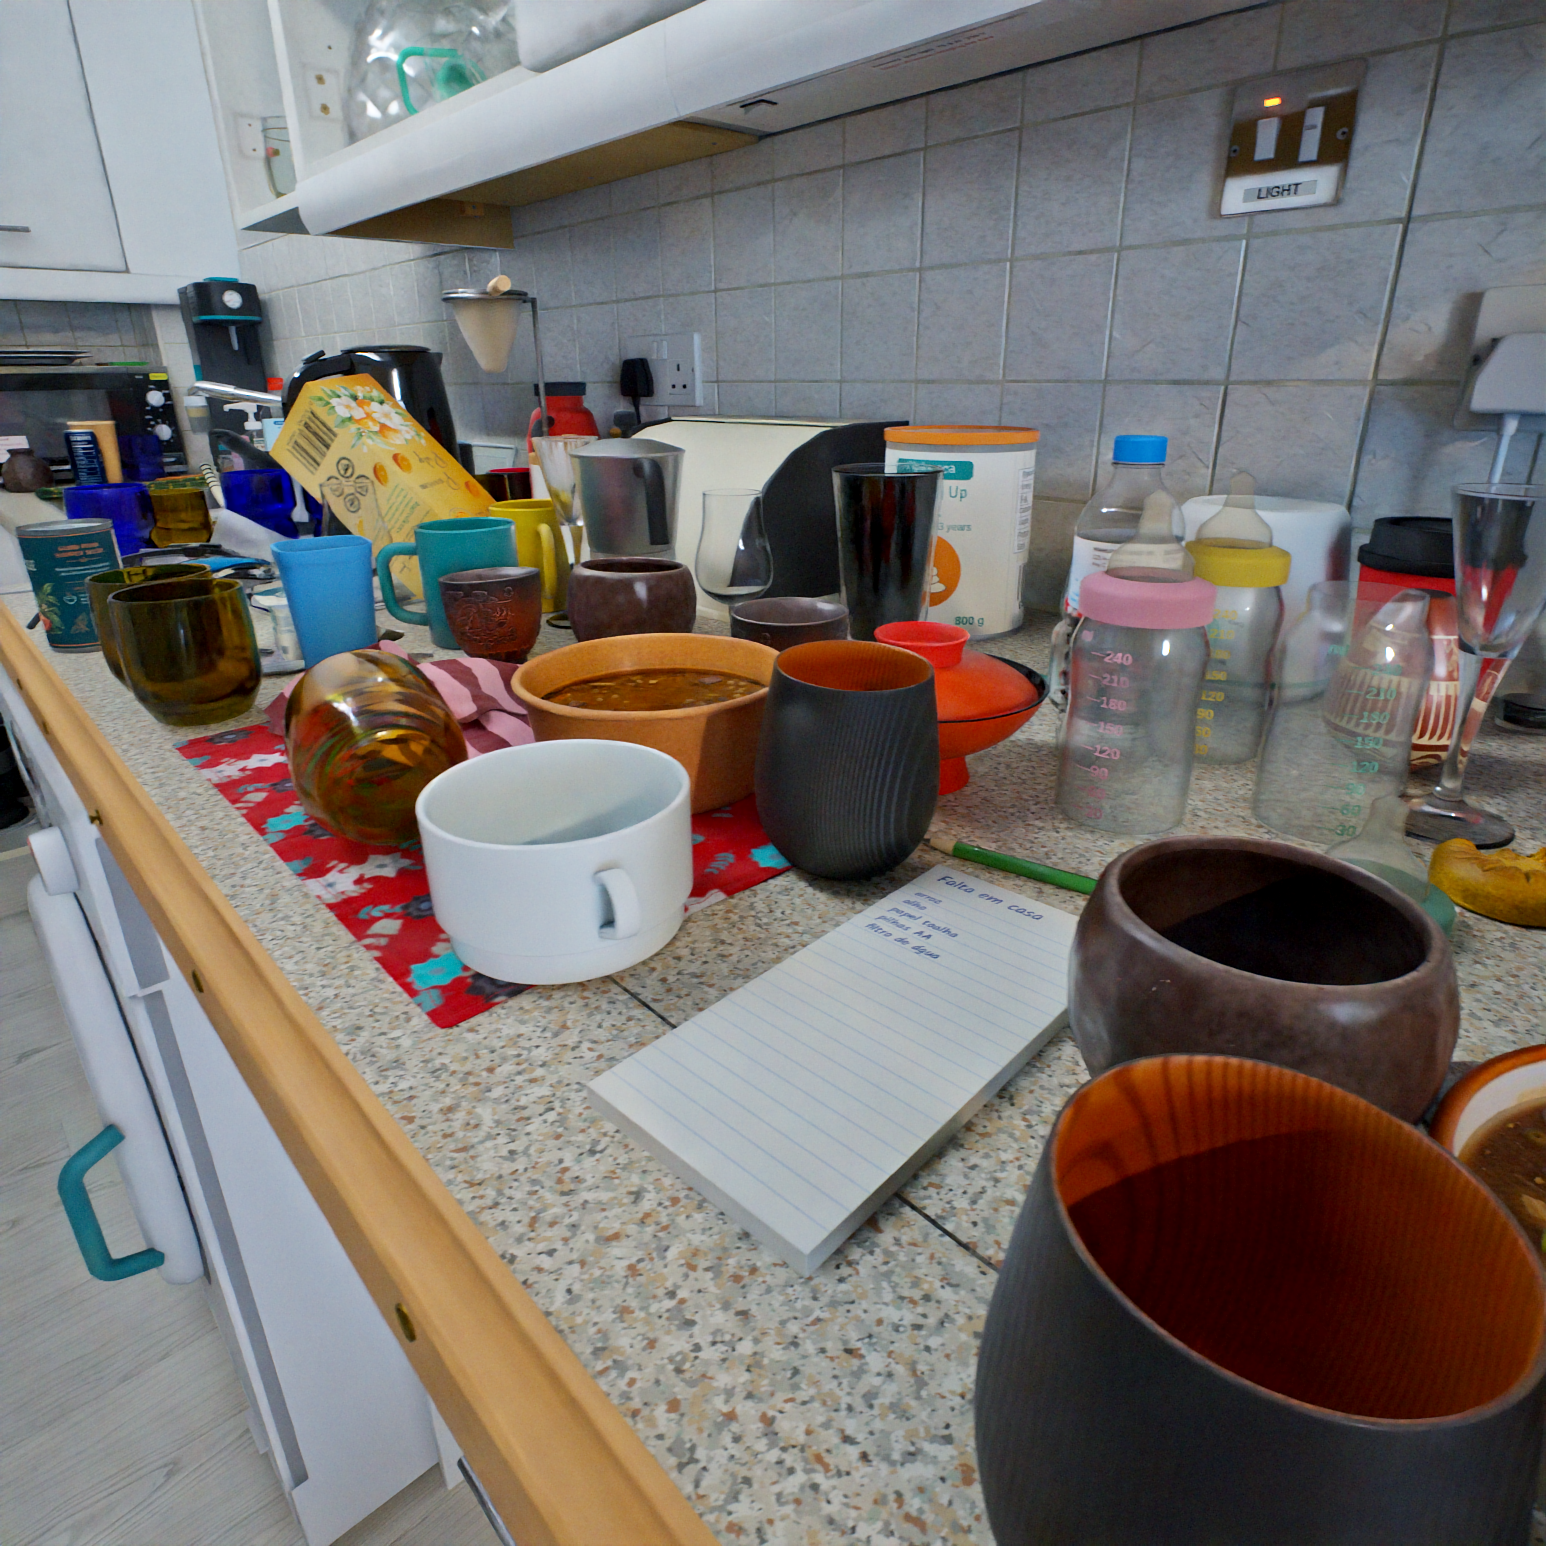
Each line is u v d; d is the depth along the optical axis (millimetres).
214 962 383
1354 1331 177
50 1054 1695
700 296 1134
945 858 440
